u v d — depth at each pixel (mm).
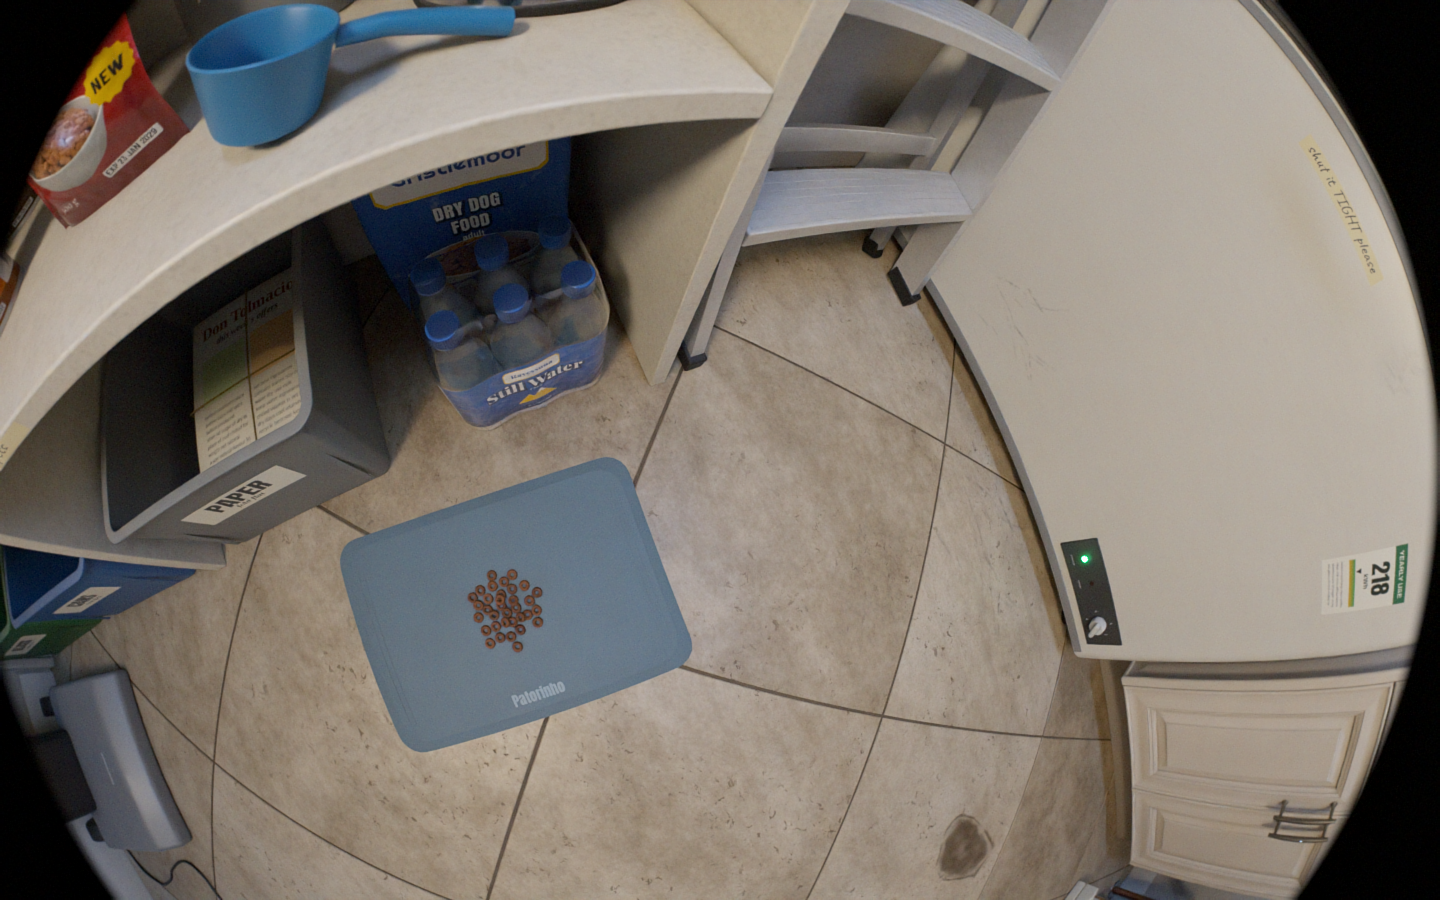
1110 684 706
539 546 519
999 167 466
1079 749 672
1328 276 134
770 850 494
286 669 391
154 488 260
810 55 171
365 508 472
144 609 315
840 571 614
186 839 218
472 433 529
